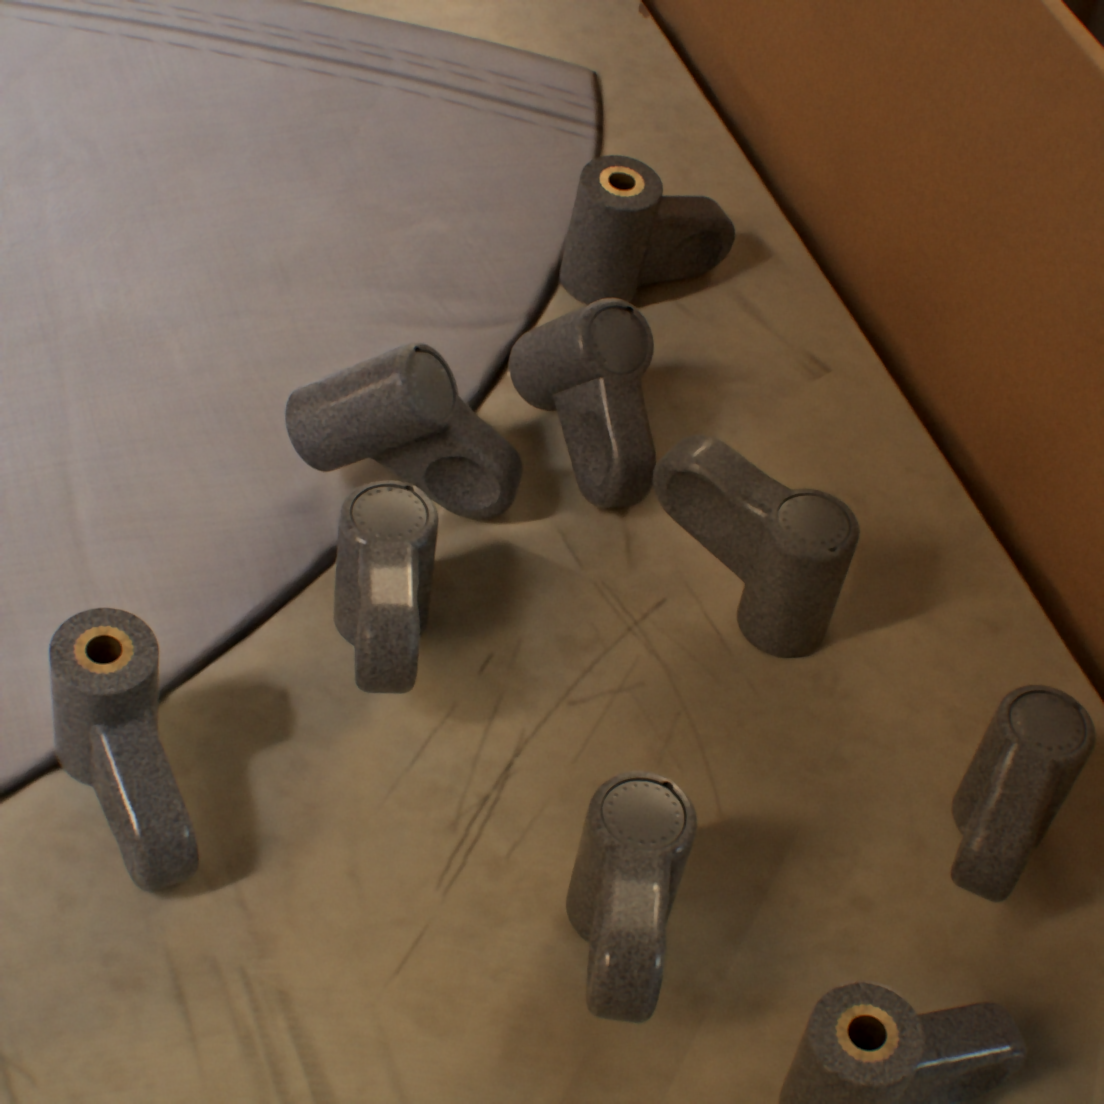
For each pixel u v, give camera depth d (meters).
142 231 0.488
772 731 0.416
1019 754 0.376
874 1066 0.330
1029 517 0.476
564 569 0.438
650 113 0.551
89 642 0.365
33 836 0.378
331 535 0.434
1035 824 0.364
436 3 0.574
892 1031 0.334
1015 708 0.384
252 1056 0.354
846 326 0.502
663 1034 0.367
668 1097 0.359
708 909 0.386
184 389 0.456
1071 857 0.404
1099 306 0.432
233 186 0.503
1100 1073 0.372
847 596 0.443
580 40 0.570
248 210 0.498
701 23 0.591
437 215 0.507
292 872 0.380
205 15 0.547
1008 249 0.462
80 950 0.364
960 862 0.366
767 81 0.558
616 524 0.449
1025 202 0.451
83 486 0.433
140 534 0.427
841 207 0.533
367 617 0.377
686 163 0.538
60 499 0.430
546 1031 0.365
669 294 0.502
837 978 0.379
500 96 0.541
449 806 0.394
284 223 0.496
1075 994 0.383
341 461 0.431
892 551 0.454
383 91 0.535
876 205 0.515
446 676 0.415
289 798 0.391
